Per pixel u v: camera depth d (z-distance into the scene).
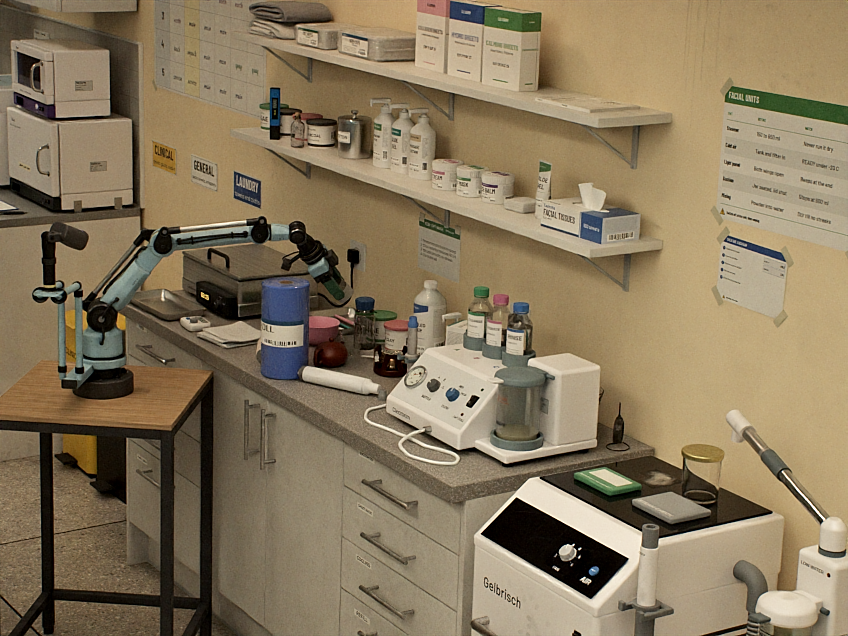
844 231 3.773
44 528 5.189
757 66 3.934
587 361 4.273
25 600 5.501
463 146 4.915
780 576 4.058
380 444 4.301
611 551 3.746
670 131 4.195
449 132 4.965
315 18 5.351
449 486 4.049
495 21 4.483
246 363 4.909
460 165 4.752
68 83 6.514
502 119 4.749
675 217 4.214
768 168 3.939
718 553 3.809
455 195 4.700
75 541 5.953
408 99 5.121
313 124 5.285
